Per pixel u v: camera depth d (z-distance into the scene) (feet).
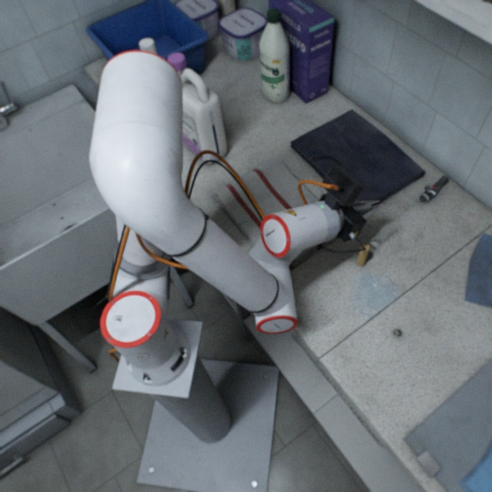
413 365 2.950
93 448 5.576
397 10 3.294
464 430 2.689
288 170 3.890
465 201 3.630
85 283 4.601
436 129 3.613
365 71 3.961
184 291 6.096
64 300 4.593
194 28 4.487
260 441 5.460
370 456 4.618
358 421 4.809
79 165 5.320
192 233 1.854
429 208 3.615
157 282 2.908
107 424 5.723
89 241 4.156
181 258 1.945
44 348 5.952
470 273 3.275
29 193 5.163
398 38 3.434
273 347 5.312
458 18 2.068
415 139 3.887
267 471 5.277
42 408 5.362
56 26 4.467
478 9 2.043
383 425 2.764
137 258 2.709
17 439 5.229
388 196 3.661
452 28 2.984
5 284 3.883
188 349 3.242
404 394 2.855
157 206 1.684
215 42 5.003
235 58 4.798
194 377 3.472
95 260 4.423
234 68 4.731
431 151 3.798
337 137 3.986
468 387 2.822
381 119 4.131
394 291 3.244
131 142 1.631
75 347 5.486
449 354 2.973
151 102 1.755
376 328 3.103
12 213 5.201
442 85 3.320
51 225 5.217
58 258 4.064
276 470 5.318
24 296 4.158
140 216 1.690
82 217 5.251
